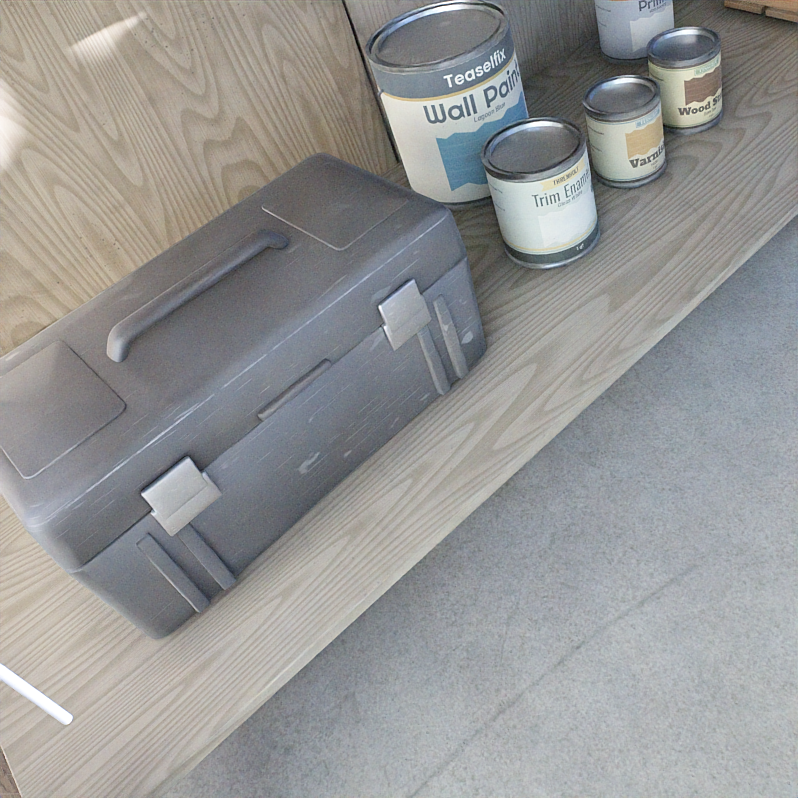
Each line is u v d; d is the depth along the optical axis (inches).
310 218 28.79
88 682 25.58
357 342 26.92
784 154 38.00
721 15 49.13
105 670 25.76
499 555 34.89
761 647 30.01
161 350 25.26
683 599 31.90
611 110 36.66
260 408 25.07
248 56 38.70
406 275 27.45
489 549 35.20
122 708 24.73
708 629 30.87
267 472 26.32
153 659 25.71
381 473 29.22
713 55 38.47
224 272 26.66
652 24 45.39
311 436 27.12
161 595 25.16
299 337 25.21
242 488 25.81
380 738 30.39
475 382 31.50
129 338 25.14
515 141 34.64
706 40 39.54
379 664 32.46
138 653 25.96
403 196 28.62
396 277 27.17
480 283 35.68
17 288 35.84
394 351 28.41
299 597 26.26
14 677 12.35
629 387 40.12
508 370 31.61
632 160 37.47
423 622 33.38
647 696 29.58
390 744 30.16
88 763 23.71
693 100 39.49
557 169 32.29
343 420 27.94
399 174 43.45
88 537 22.47
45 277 36.45
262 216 29.66
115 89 35.31
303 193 30.09
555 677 30.72
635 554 33.67
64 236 36.31
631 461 36.99
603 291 33.75
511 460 28.49
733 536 33.38
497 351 32.47
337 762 30.07
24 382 25.34
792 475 34.85
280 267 27.16
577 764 28.42
